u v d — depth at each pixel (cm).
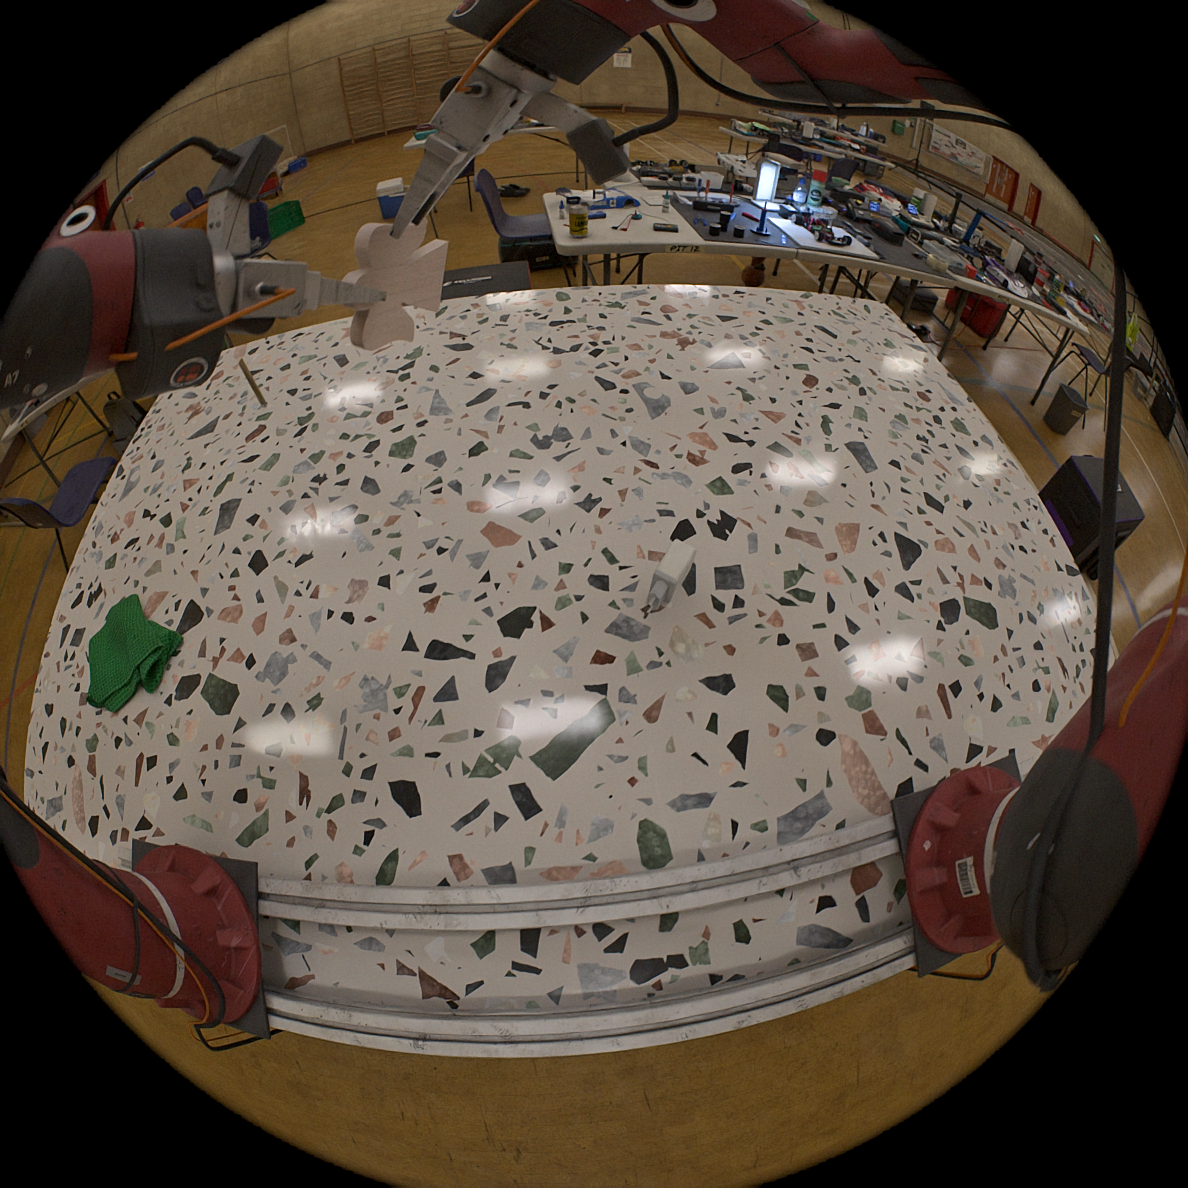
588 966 37.6
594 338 87.5
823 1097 72.1
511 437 72.9
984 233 508.5
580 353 84.8
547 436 72.8
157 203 371.8
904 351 89.7
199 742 48.3
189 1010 26.5
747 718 50.1
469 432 73.8
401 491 67.8
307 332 95.9
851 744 47.8
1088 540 126.6
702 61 712.4
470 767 48.0
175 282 16.9
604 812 45.5
